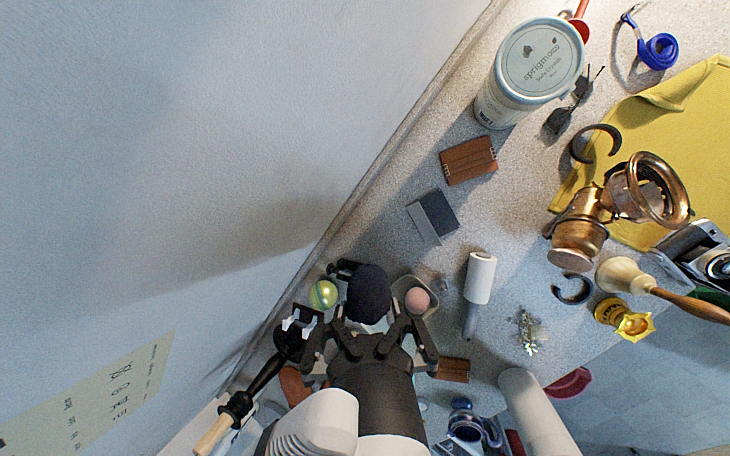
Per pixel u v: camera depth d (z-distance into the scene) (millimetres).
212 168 114
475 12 259
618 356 1116
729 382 967
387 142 359
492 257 357
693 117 254
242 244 197
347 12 113
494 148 343
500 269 382
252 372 673
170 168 93
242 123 111
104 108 59
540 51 206
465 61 327
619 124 284
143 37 56
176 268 141
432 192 380
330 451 62
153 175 88
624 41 260
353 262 457
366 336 188
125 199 84
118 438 230
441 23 210
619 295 332
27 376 89
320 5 97
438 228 391
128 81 60
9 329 72
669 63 244
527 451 287
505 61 218
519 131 328
